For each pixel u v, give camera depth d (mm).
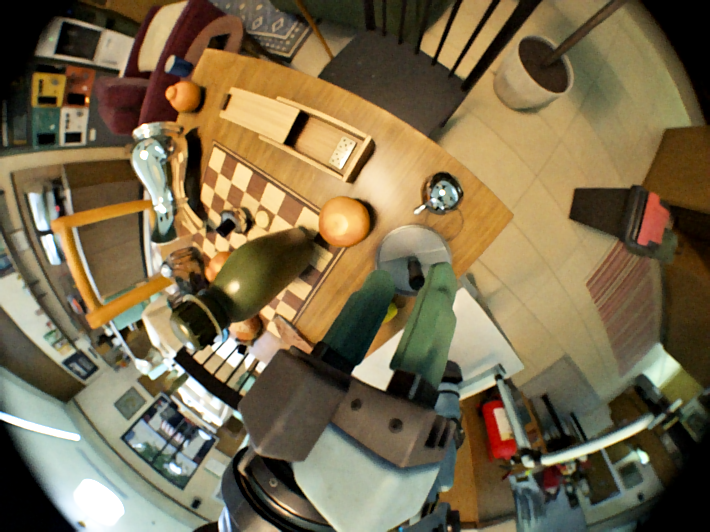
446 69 352
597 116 440
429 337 72
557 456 119
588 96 413
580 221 640
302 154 240
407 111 430
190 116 269
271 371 63
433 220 270
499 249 927
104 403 1227
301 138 255
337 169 265
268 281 183
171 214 270
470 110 695
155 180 227
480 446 624
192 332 119
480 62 245
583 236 742
